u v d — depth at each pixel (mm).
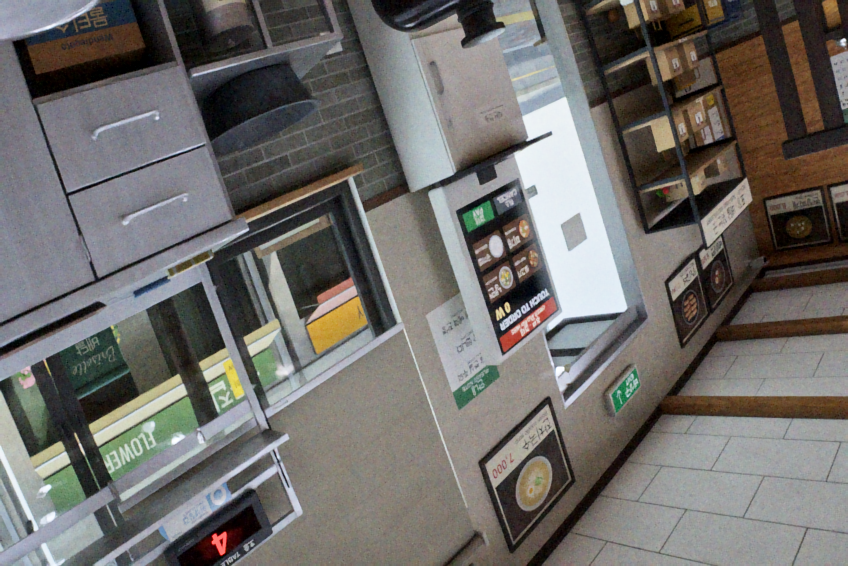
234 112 1660
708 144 4116
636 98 3933
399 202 2589
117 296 1596
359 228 2498
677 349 3953
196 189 1471
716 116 4705
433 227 2696
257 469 2032
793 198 4650
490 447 2785
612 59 3796
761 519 2491
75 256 1272
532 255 2703
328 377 2236
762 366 3664
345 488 2246
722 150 3777
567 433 3143
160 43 1532
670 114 3359
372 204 2489
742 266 4772
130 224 1358
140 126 1391
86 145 1307
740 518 2559
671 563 2508
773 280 4609
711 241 3524
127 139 1369
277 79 1720
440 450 2556
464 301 2543
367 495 2304
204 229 1475
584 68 3578
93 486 1773
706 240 3481
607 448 3355
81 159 1297
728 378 3728
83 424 1774
